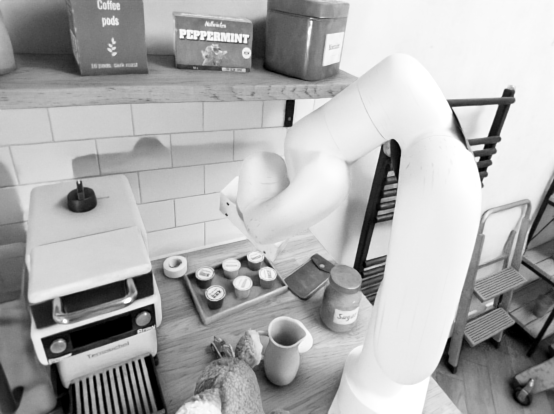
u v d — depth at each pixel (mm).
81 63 524
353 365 634
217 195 916
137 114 741
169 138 794
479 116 1298
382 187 1083
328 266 952
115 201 588
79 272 425
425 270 358
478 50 1144
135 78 554
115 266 441
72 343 433
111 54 542
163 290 830
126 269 440
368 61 964
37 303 394
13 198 700
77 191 542
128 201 593
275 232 481
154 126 768
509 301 1927
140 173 799
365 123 415
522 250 1830
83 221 535
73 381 575
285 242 618
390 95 396
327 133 436
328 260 987
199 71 637
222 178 901
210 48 633
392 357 421
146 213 848
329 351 746
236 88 594
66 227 519
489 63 1197
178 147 812
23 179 693
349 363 637
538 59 1315
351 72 954
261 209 476
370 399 586
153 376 639
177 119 784
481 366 1912
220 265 899
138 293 458
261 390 660
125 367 607
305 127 457
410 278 368
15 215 715
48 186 601
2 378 442
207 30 619
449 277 357
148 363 647
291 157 462
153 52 713
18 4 587
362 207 1221
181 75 600
